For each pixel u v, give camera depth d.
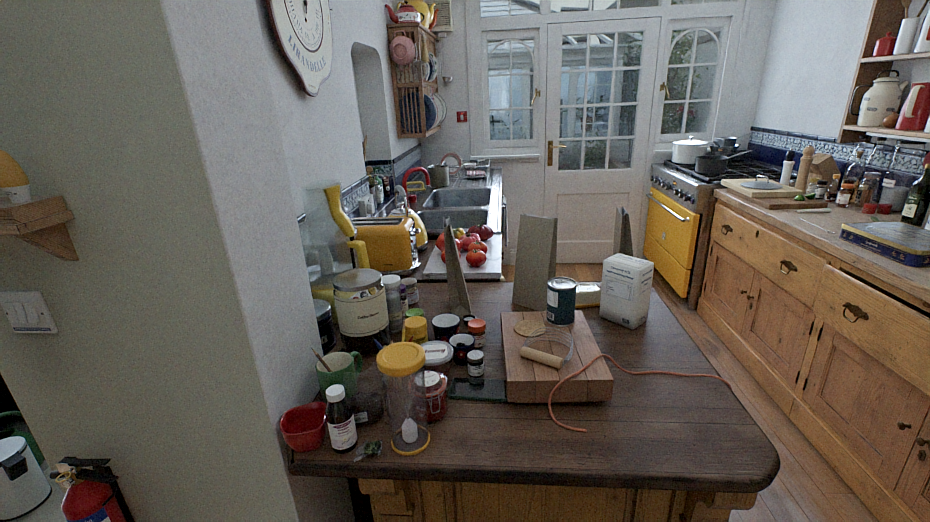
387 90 2.699
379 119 2.695
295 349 0.941
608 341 1.174
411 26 2.682
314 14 1.580
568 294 1.079
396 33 2.712
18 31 0.614
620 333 1.209
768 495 1.666
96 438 0.903
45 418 0.894
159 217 0.703
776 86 3.102
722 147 3.190
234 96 0.738
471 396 0.972
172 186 0.681
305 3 1.496
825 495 1.655
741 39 3.190
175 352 0.802
